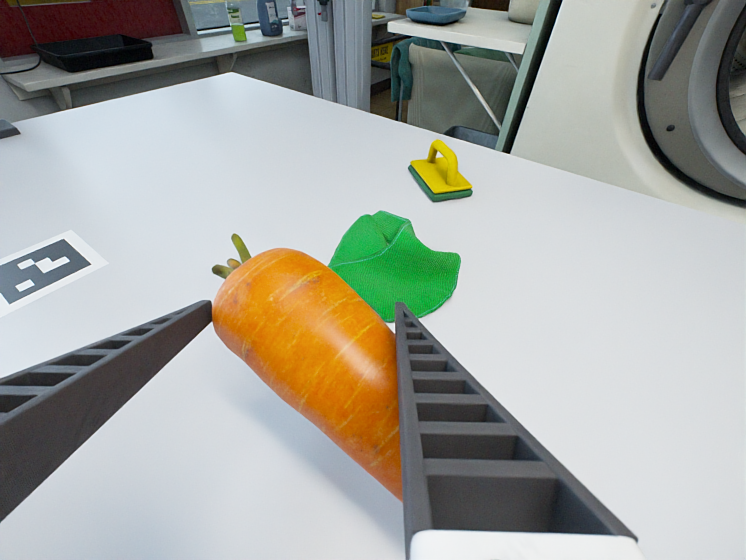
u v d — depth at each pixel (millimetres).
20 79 1202
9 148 520
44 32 1391
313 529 196
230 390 255
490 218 434
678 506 211
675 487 219
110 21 1544
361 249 366
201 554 186
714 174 580
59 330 287
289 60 2264
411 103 1421
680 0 490
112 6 1528
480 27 751
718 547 197
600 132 641
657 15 523
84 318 297
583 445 236
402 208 442
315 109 696
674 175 630
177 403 246
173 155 525
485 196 473
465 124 1327
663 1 510
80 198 430
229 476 214
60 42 1390
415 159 547
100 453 220
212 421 238
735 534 202
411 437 65
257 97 735
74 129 580
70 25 1444
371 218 393
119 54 1366
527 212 447
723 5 470
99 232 383
